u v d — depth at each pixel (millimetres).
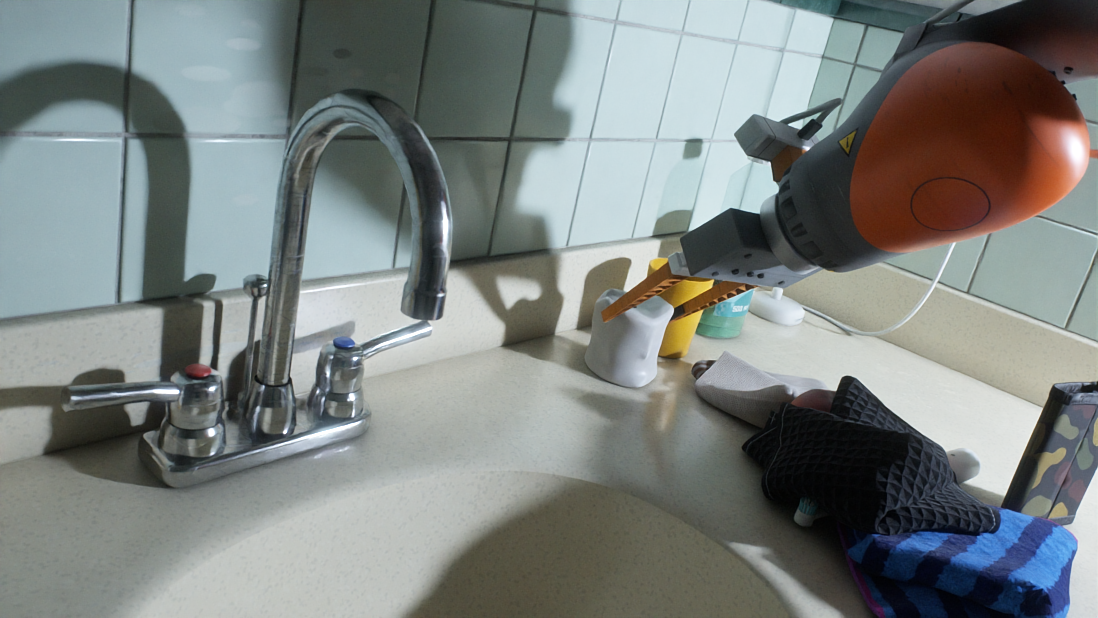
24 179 515
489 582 691
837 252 678
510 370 833
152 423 623
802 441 709
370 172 695
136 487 563
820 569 635
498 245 837
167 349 610
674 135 984
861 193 638
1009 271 1054
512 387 801
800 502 674
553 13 778
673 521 669
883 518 645
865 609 602
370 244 722
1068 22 614
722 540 647
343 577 619
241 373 662
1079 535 765
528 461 691
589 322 977
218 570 531
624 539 686
